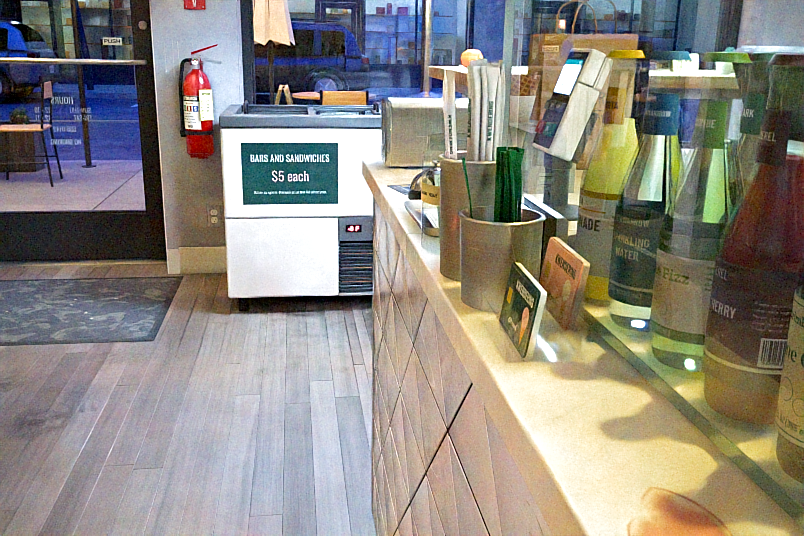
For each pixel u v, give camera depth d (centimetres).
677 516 40.3
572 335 65.5
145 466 217.9
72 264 411.1
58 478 211.2
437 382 94.2
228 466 218.7
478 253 69.7
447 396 88.0
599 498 41.9
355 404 257.7
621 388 55.5
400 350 128.2
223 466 218.7
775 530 39.4
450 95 75.6
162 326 324.8
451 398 85.7
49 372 278.1
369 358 295.6
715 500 41.9
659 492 42.5
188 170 385.2
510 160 69.3
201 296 363.8
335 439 234.6
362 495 205.8
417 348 109.6
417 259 91.5
